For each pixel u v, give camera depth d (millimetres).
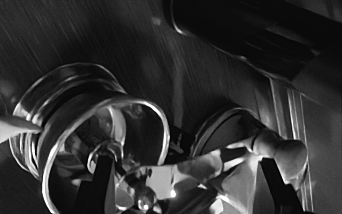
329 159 435
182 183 269
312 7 321
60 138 248
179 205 445
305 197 537
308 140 446
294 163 269
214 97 411
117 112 317
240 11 280
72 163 313
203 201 451
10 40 271
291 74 251
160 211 346
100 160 205
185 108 392
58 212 268
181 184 269
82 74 295
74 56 303
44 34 283
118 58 326
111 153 282
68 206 289
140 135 319
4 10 261
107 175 195
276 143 282
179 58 364
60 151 300
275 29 259
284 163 266
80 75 294
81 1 290
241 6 282
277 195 177
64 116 264
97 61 316
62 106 277
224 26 287
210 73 394
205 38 308
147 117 307
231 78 415
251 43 271
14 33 270
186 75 377
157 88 362
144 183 263
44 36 284
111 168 201
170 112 382
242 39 276
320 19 251
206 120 409
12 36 270
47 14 279
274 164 199
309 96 250
